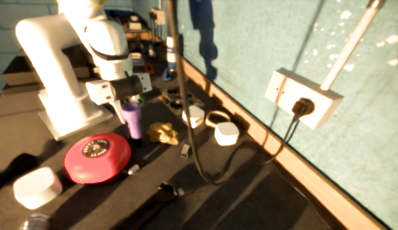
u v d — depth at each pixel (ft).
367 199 1.147
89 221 1.132
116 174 1.413
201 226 1.160
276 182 1.471
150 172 1.453
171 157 1.592
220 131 1.706
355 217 1.161
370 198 1.130
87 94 1.788
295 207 1.313
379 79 0.958
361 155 1.118
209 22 2.239
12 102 2.045
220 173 1.498
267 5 1.452
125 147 1.451
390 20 0.871
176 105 2.136
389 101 0.944
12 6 4.817
